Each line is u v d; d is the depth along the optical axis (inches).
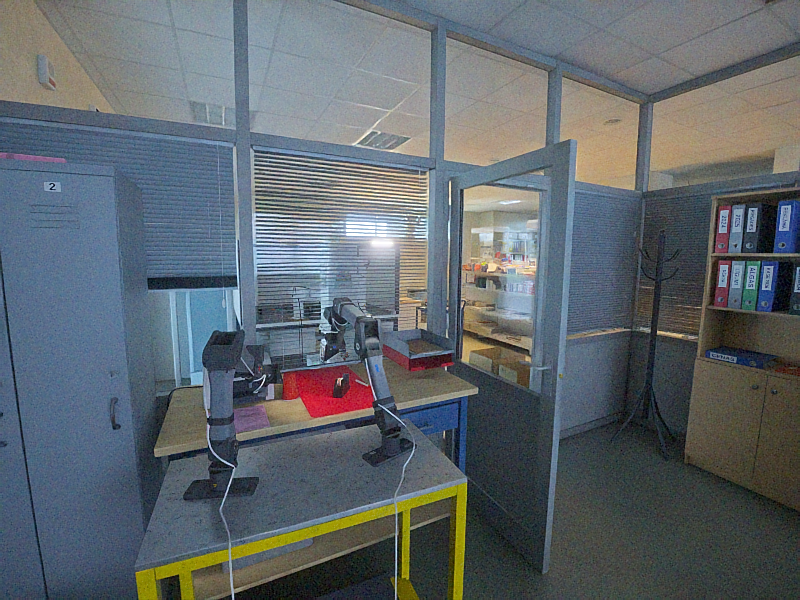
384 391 47.68
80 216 43.02
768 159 191.00
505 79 111.52
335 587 63.35
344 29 87.14
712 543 72.61
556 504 85.56
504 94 122.09
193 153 63.89
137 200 56.40
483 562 68.98
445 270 89.43
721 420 93.39
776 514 80.43
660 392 120.70
